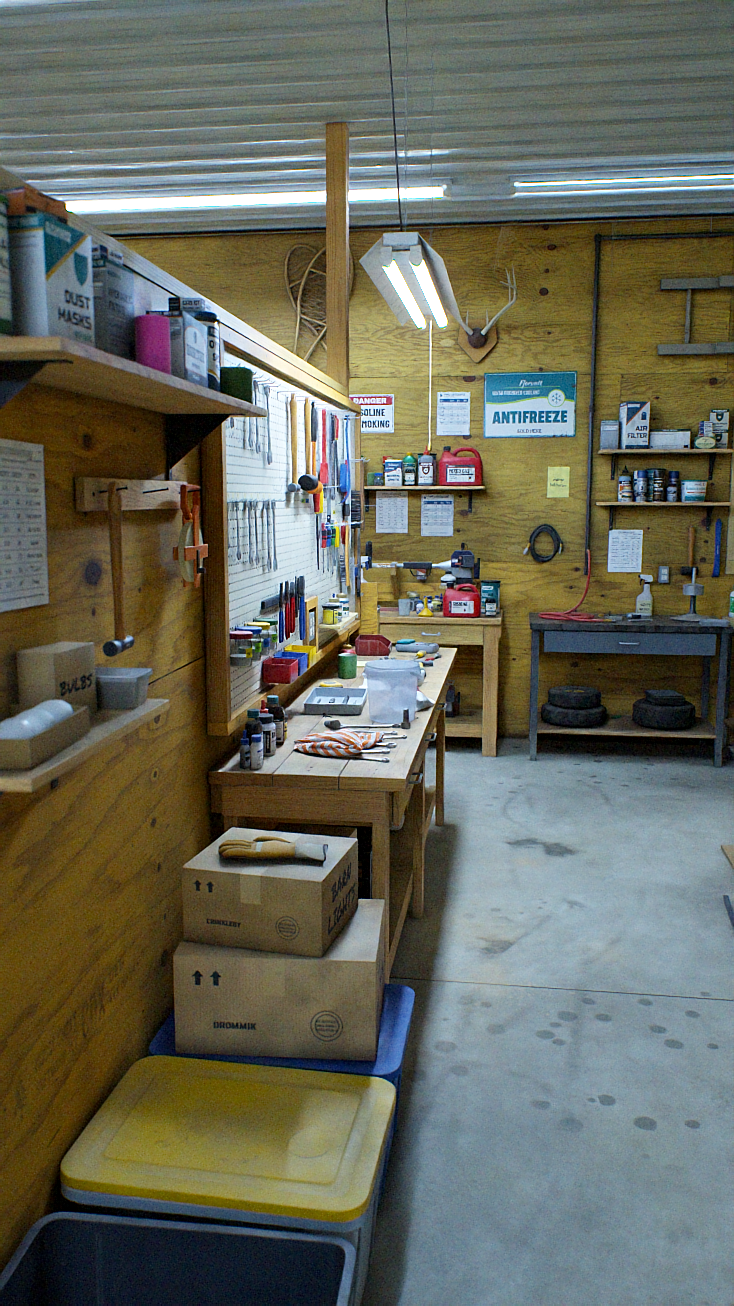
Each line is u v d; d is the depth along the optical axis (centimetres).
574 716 647.6
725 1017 327.9
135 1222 180.6
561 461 674.9
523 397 671.8
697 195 598.9
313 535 404.0
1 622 167.6
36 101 457.7
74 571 194.9
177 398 203.4
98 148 515.7
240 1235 177.8
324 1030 230.9
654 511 671.4
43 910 185.0
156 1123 204.5
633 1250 226.3
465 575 671.6
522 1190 245.9
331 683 393.1
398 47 402.5
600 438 669.3
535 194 568.6
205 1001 232.0
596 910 412.8
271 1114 207.6
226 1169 190.6
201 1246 178.8
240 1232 178.2
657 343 655.5
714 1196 243.9
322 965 228.6
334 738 302.7
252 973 230.3
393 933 343.2
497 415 675.8
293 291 681.1
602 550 679.9
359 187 573.2
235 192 583.1
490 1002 337.4
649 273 649.9
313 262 673.2
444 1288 215.3
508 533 686.8
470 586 645.5
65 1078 195.9
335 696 384.0
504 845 489.7
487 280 664.3
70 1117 198.6
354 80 430.1
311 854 237.6
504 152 524.8
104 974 213.8
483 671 649.3
